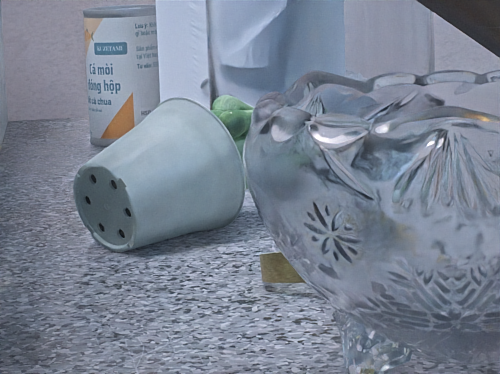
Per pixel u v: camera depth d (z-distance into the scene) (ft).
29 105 3.722
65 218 2.320
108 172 2.001
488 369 1.448
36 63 3.705
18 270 1.968
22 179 2.711
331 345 1.559
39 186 2.627
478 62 3.870
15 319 1.714
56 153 3.019
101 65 3.050
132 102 3.053
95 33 3.045
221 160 2.068
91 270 1.953
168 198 2.021
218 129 2.079
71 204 2.439
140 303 1.769
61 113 3.737
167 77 2.903
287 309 1.715
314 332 1.612
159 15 2.910
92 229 2.085
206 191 2.061
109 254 2.047
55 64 3.713
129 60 3.036
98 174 2.028
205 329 1.643
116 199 2.019
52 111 3.733
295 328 1.632
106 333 1.641
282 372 1.471
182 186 2.033
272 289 1.813
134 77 3.045
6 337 1.637
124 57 3.034
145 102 3.063
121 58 3.034
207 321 1.676
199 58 2.820
